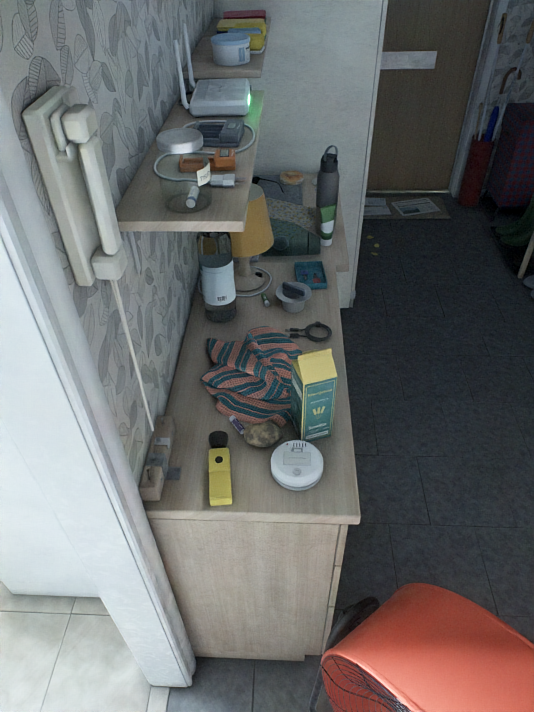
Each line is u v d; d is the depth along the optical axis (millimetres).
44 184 586
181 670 1384
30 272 534
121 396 866
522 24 2998
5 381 635
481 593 1650
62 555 1476
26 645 1568
